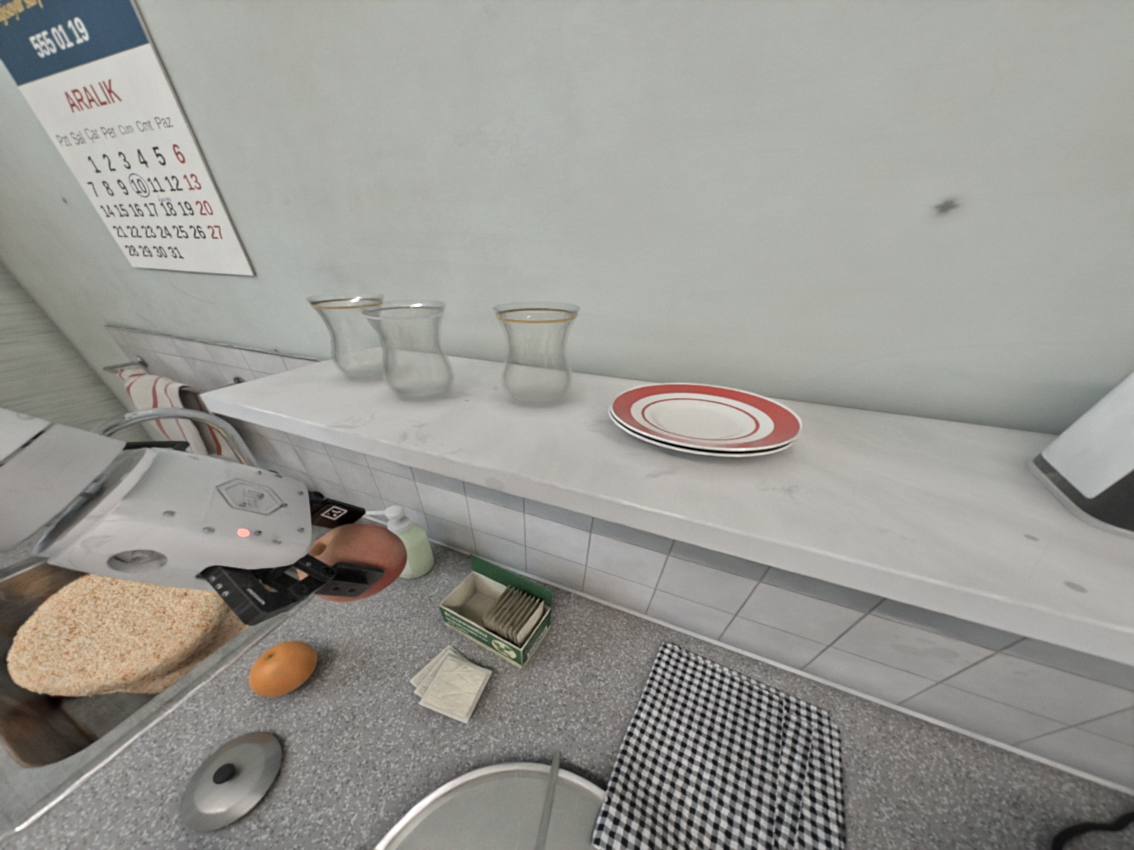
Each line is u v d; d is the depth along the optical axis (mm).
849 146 214
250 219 437
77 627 526
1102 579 140
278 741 423
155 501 191
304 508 264
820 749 419
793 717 447
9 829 362
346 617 571
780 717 446
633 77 234
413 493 644
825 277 252
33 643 500
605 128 254
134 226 531
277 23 300
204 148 404
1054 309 218
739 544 168
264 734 429
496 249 336
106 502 177
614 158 262
